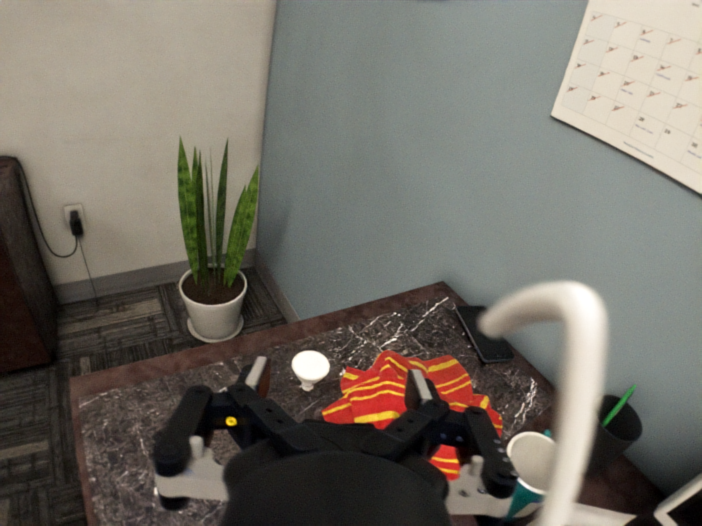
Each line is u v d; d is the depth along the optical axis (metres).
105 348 1.345
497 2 0.585
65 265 1.393
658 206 0.451
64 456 0.974
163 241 1.601
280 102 1.381
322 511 0.082
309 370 0.512
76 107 1.116
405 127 0.851
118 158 1.301
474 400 0.545
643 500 0.458
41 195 1.198
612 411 0.488
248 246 1.869
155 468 0.122
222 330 1.475
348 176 1.083
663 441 0.475
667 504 0.330
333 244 1.224
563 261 0.593
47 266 1.347
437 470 0.138
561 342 0.618
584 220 0.550
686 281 0.432
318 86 1.134
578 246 0.566
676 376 0.455
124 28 1.063
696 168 0.395
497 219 0.692
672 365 0.459
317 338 0.630
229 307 1.407
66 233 1.330
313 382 0.513
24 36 0.896
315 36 1.097
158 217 1.527
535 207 0.620
